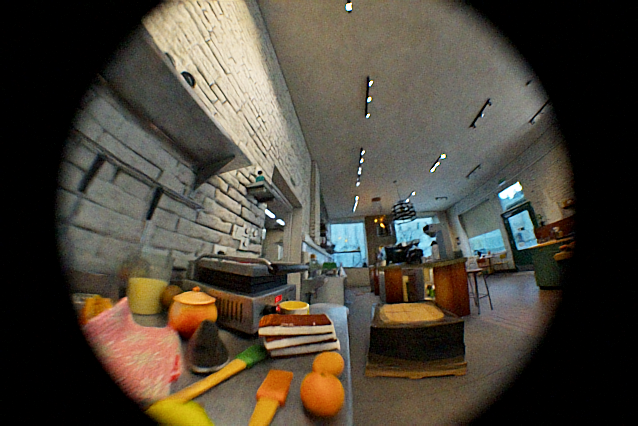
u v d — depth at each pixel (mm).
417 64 1209
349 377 132
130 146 233
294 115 2138
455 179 3709
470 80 1090
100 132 131
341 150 3148
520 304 785
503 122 1409
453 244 5625
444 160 3005
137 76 136
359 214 7153
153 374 56
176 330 154
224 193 723
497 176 2902
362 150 3103
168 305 207
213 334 137
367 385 657
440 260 1770
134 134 235
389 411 383
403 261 3114
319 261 3697
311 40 1130
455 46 767
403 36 914
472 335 819
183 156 447
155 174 336
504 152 2067
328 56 1333
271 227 5953
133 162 253
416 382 558
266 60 1096
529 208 1779
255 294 290
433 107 1784
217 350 130
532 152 1432
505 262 2428
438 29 672
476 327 915
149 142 295
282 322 205
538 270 833
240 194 856
